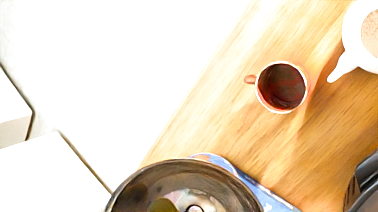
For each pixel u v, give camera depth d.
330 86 0.488
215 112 0.612
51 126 2.178
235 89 0.579
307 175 0.539
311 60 0.495
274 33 0.518
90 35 1.767
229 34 0.562
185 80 1.492
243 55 0.557
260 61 0.542
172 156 0.691
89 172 1.961
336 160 0.506
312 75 0.500
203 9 1.363
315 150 0.523
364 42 0.438
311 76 0.501
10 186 1.537
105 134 1.872
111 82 1.752
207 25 1.370
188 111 0.644
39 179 1.691
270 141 0.564
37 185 1.651
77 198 1.746
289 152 0.549
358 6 0.385
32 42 2.107
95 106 1.867
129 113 1.728
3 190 1.491
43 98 2.162
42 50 2.055
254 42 0.540
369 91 0.455
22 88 2.305
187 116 0.648
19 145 1.791
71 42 1.869
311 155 0.528
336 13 0.457
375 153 0.334
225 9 1.310
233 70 0.573
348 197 0.417
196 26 1.400
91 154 1.990
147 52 1.574
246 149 0.593
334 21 0.462
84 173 1.930
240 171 0.603
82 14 1.769
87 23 1.761
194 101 0.631
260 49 0.538
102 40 1.723
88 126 1.944
